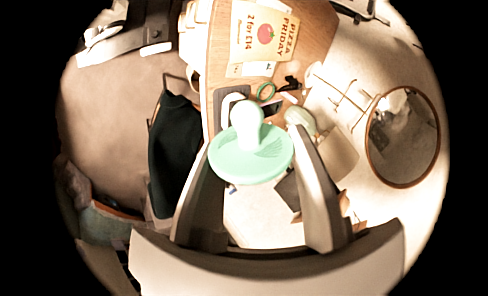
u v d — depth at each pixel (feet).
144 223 4.209
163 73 1.852
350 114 1.326
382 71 0.581
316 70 1.276
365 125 1.158
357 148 1.381
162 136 1.637
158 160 1.568
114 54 0.519
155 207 1.232
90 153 1.138
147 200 3.011
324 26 0.666
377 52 0.485
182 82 2.424
